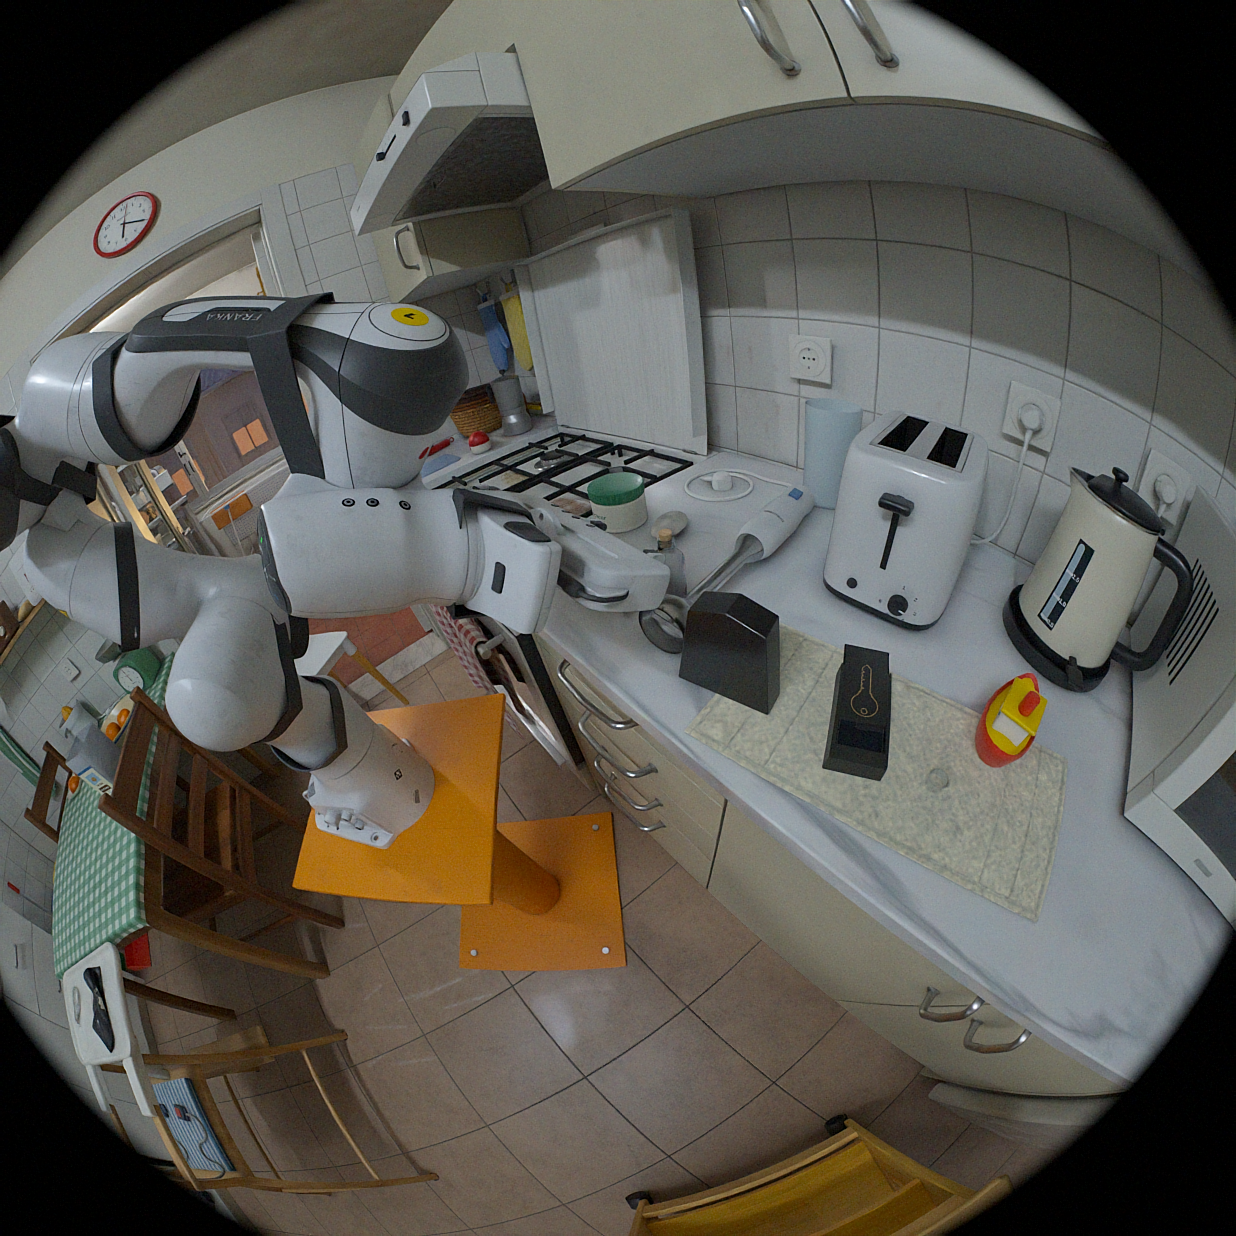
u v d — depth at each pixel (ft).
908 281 1.184
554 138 0.977
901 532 1.148
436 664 6.079
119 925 1.023
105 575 0.652
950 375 1.332
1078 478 0.766
